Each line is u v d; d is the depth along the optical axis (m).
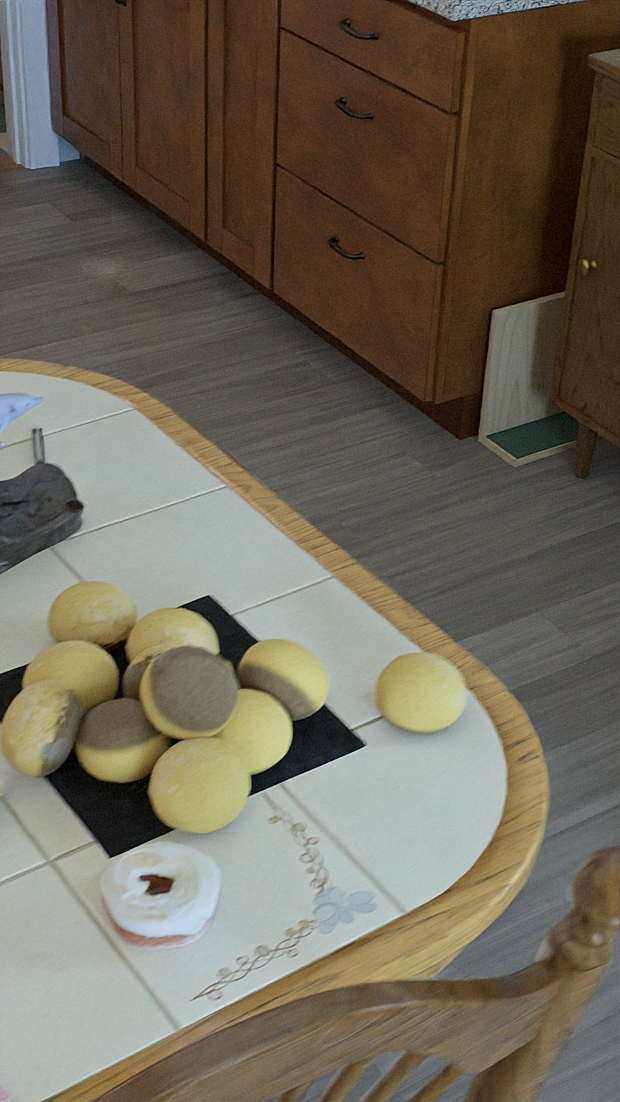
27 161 4.504
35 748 1.313
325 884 1.271
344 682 1.480
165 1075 0.726
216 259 4.049
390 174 3.130
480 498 3.174
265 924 1.234
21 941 1.211
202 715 1.304
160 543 1.655
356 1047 0.787
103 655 1.419
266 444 3.314
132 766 1.319
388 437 3.357
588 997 0.928
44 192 4.374
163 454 1.801
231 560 1.635
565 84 3.025
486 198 3.059
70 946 1.209
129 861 1.234
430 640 1.537
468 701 1.464
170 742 1.401
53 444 1.810
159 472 1.769
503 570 2.972
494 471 3.260
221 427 3.365
